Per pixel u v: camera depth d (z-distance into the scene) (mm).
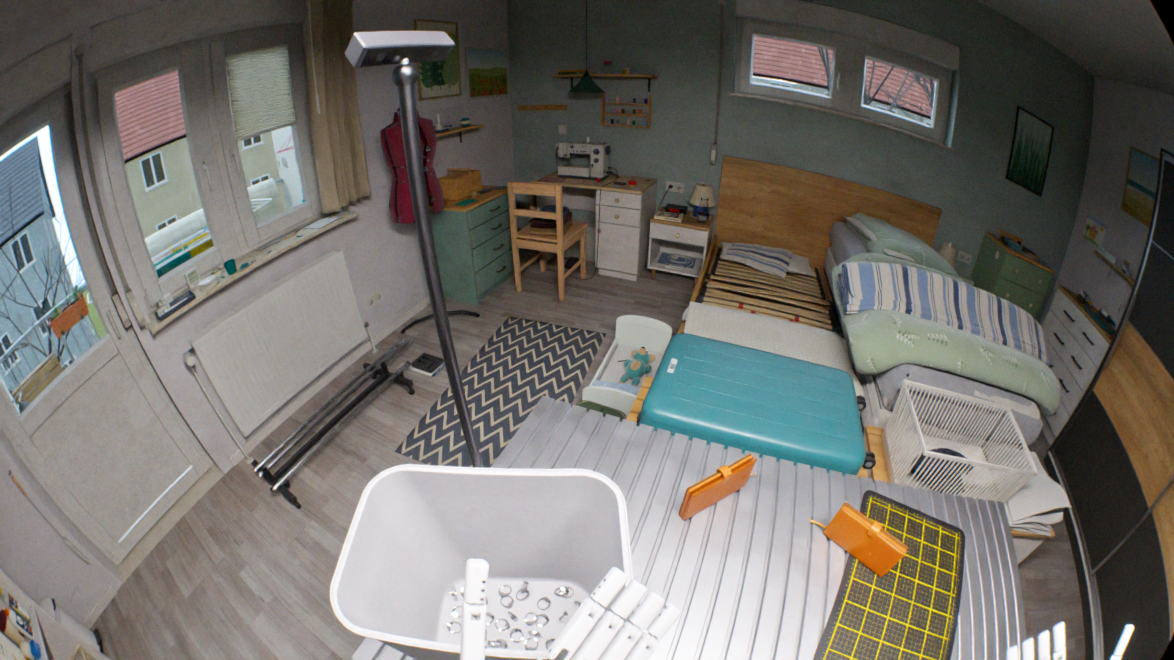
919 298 1362
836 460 894
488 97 2983
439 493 459
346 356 2359
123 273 947
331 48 1447
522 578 590
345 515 1507
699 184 2988
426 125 2040
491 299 3047
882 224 2202
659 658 484
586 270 3435
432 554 522
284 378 1837
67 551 590
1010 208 1837
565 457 828
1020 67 1205
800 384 1121
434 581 533
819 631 484
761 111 2531
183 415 1345
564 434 881
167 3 667
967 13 1261
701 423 1025
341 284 2096
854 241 2291
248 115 1405
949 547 527
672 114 2829
